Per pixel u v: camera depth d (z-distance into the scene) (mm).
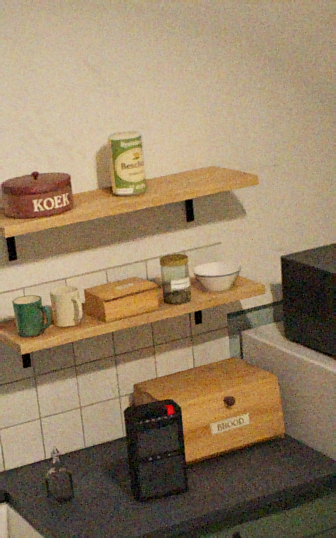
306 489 3335
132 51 3460
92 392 3685
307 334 3566
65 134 3442
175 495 3340
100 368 3675
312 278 3473
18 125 3377
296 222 3840
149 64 3492
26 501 3414
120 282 3472
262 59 3639
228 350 3849
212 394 3503
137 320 3406
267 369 3726
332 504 3437
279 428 3603
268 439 3608
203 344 3804
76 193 3495
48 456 3679
